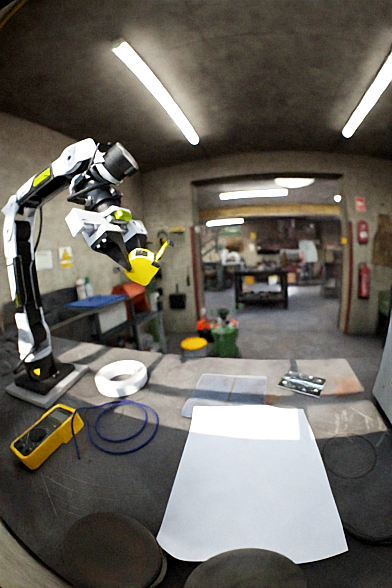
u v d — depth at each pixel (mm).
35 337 379
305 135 1763
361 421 266
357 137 1535
